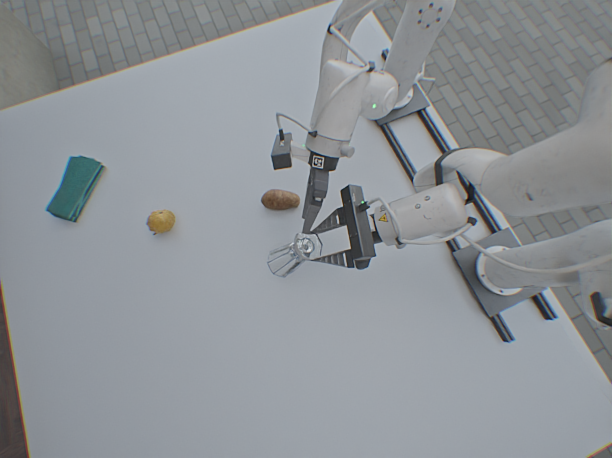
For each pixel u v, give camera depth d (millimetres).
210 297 690
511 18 2069
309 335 670
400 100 792
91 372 645
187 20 2036
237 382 643
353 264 502
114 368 648
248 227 737
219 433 617
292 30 906
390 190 767
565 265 480
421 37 594
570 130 269
